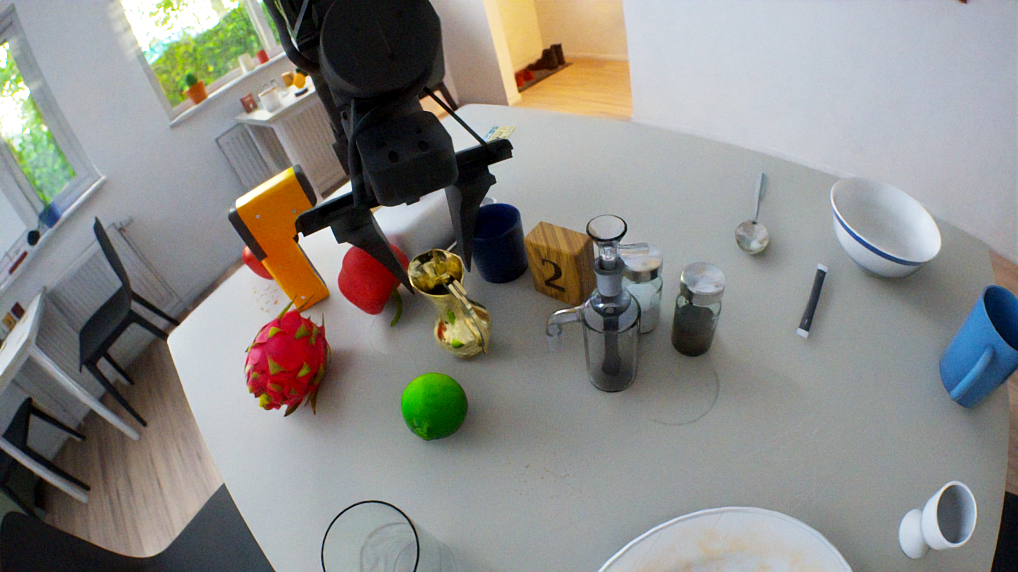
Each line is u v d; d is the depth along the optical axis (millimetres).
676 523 242
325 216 287
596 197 537
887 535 188
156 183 1679
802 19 1169
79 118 1198
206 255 2059
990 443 178
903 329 292
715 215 464
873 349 293
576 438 325
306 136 2185
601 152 616
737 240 415
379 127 216
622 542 259
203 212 1957
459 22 2441
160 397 1572
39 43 830
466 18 2381
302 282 492
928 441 216
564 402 350
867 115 1227
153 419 1482
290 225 438
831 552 189
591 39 3083
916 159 1145
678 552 230
